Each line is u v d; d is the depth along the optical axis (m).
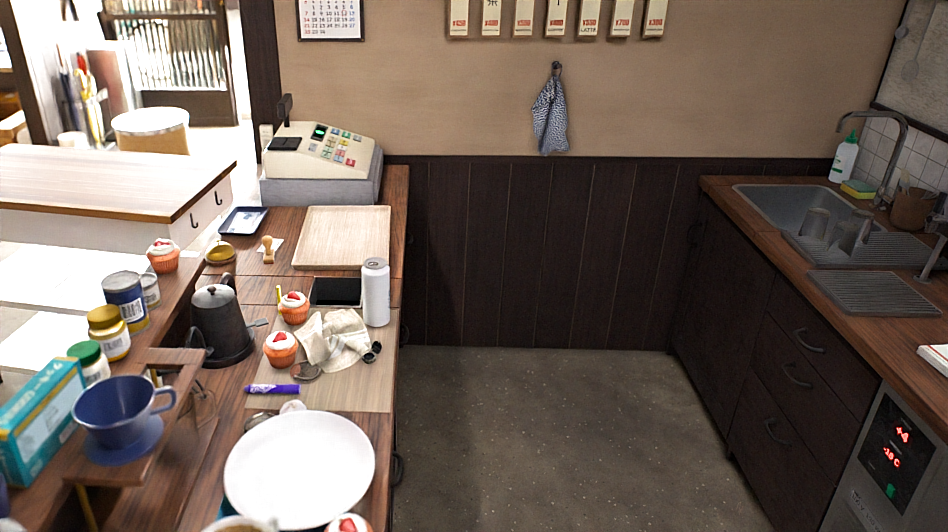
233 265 1.810
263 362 1.425
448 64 2.303
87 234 2.154
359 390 1.339
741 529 2.014
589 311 2.731
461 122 2.396
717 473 2.210
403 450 2.322
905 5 2.129
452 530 2.025
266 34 2.287
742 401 2.122
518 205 2.530
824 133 2.337
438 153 2.456
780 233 1.998
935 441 1.326
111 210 2.068
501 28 2.237
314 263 1.802
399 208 2.129
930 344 1.498
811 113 2.307
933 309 1.592
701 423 2.420
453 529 2.028
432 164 2.473
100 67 5.112
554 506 2.099
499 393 2.582
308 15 2.243
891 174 2.083
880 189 2.112
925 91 2.044
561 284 2.679
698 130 2.359
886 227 2.025
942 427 1.284
